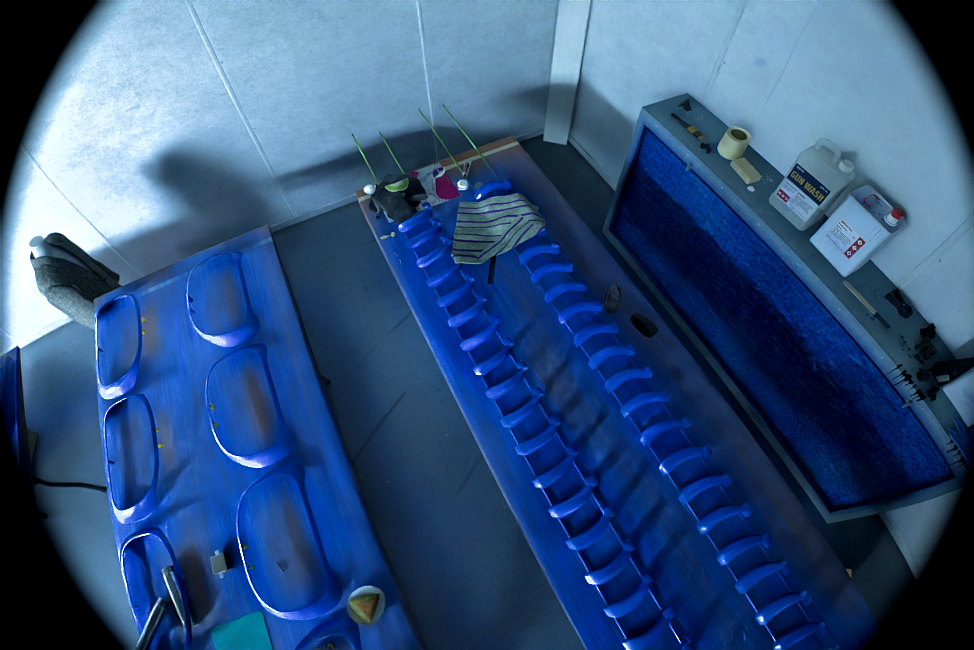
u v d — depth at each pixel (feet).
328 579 3.745
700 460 4.394
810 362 5.739
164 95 5.973
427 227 5.927
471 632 5.612
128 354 4.944
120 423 4.512
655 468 4.360
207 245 8.511
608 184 9.796
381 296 8.288
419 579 5.946
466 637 5.579
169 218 7.603
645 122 6.595
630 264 8.629
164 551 3.874
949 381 4.088
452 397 7.299
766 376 6.651
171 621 3.549
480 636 5.587
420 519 6.355
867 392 5.028
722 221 6.254
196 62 5.868
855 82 4.385
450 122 9.121
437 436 6.974
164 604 3.535
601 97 8.773
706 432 4.540
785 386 6.346
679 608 3.712
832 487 6.108
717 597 3.746
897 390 4.449
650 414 4.643
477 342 4.928
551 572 3.890
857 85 4.380
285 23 6.097
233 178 7.687
